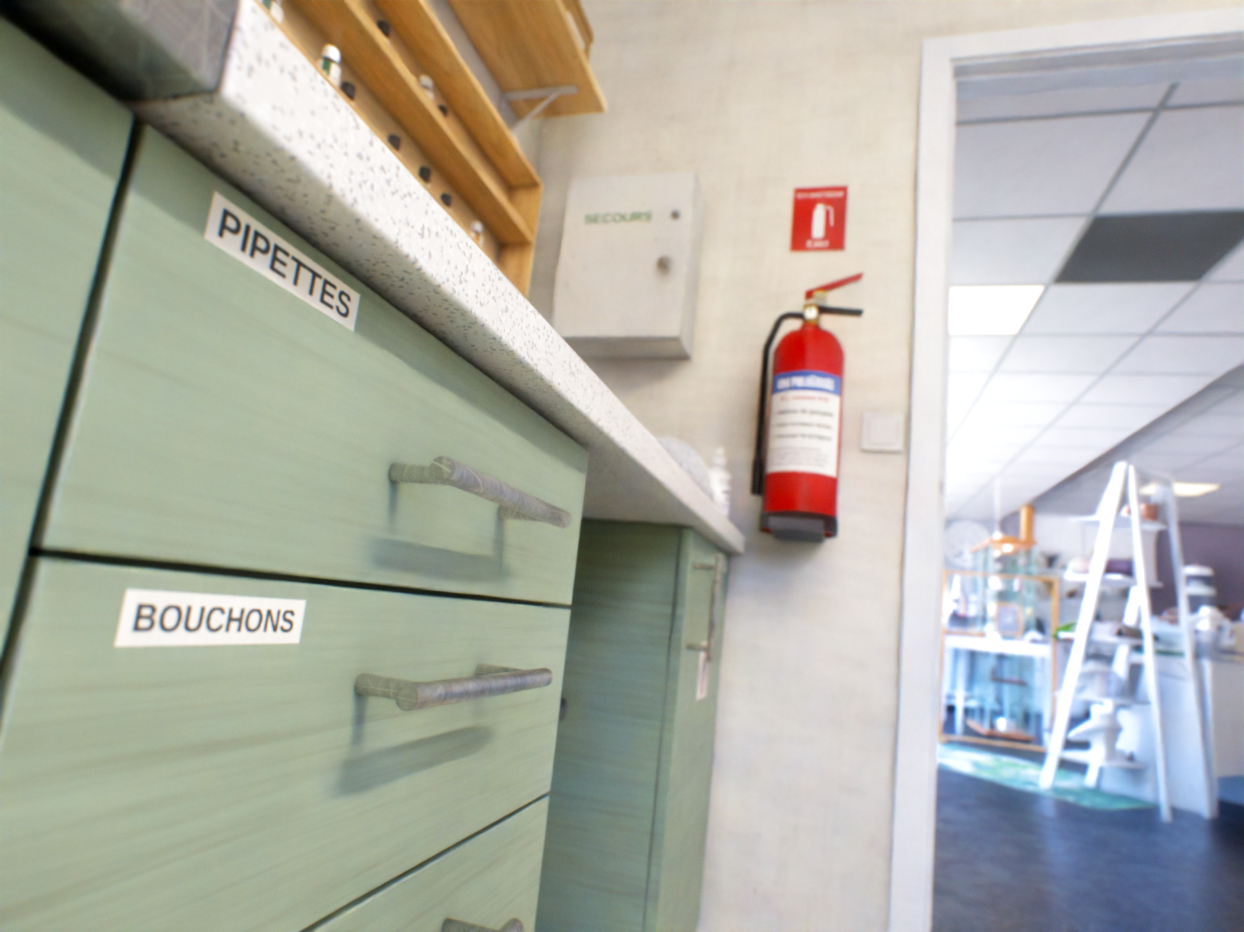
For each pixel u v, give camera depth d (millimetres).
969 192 2723
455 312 379
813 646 1500
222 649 273
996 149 2470
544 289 1831
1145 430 5743
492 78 1644
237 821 284
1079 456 6151
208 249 257
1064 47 1591
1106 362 4145
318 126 264
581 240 1679
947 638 5716
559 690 621
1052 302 3506
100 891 230
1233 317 3457
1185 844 3021
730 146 1772
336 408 328
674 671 1122
